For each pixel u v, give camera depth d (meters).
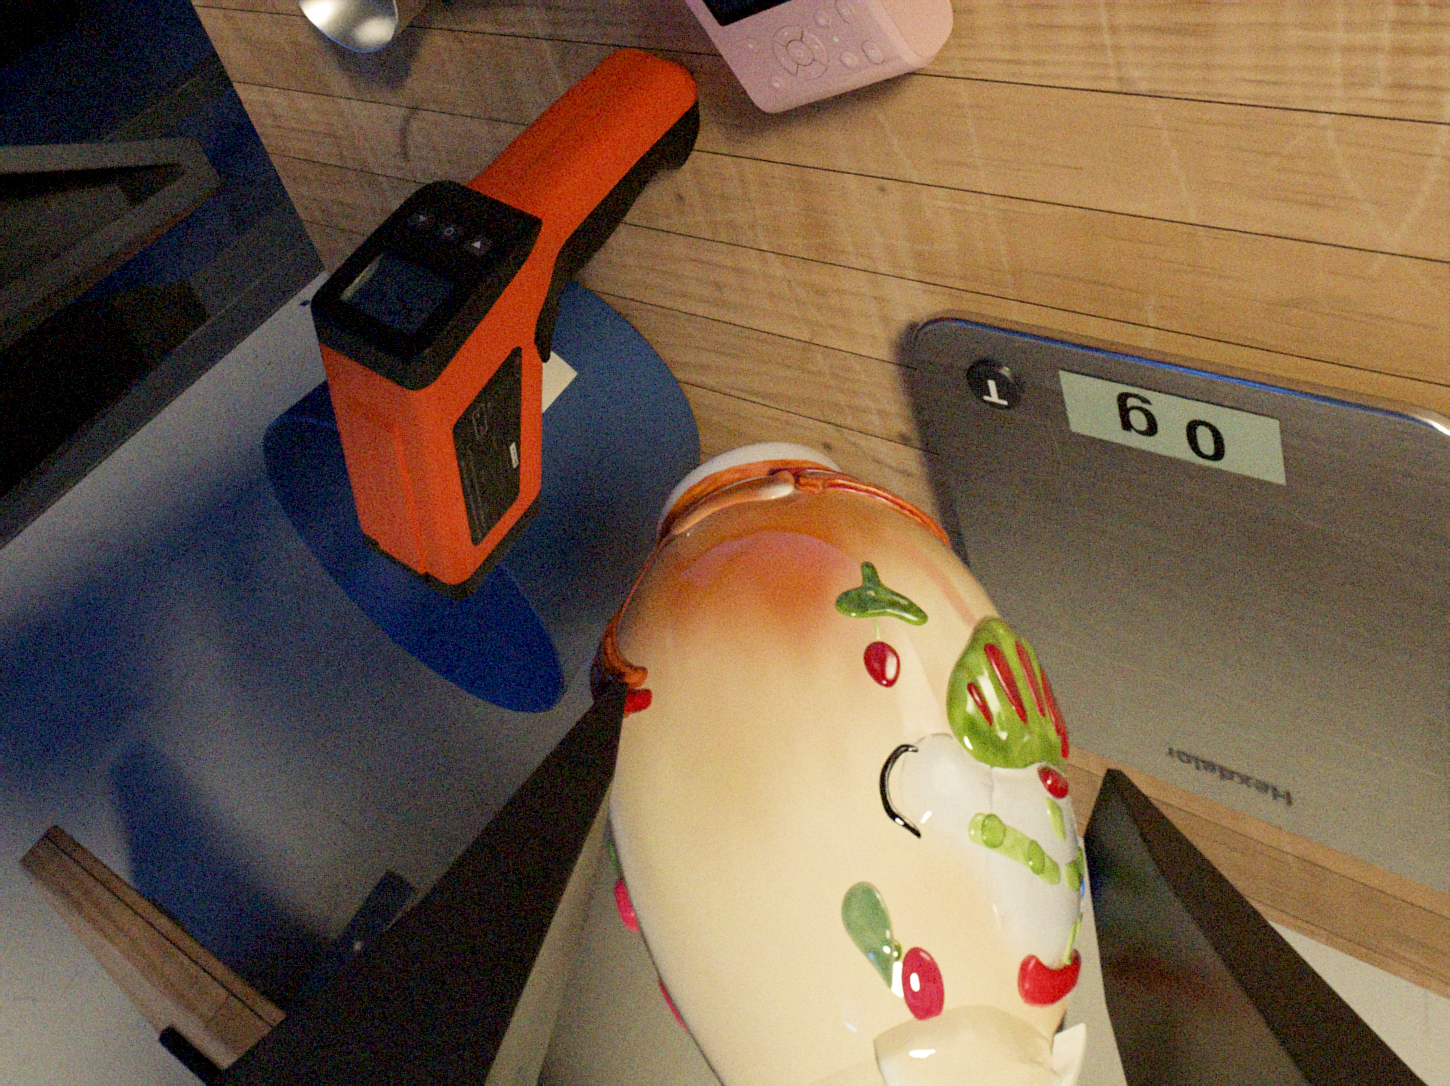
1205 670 0.415
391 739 0.689
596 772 0.121
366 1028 0.087
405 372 0.336
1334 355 0.349
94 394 0.280
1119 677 0.442
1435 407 0.340
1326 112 0.314
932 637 0.138
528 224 0.364
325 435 0.552
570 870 0.107
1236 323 0.361
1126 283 0.376
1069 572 0.427
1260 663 0.399
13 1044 0.601
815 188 0.427
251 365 1.013
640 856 0.133
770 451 0.172
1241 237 0.346
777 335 0.480
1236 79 0.323
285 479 0.541
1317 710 0.396
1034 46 0.351
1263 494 0.363
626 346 0.519
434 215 0.368
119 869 0.665
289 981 0.593
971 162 0.384
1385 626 0.363
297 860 0.643
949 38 0.365
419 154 0.552
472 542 0.374
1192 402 0.359
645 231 0.491
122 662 0.785
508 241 0.359
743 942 0.122
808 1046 0.116
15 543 0.905
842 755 0.127
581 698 0.680
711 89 0.430
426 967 0.094
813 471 0.164
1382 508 0.343
